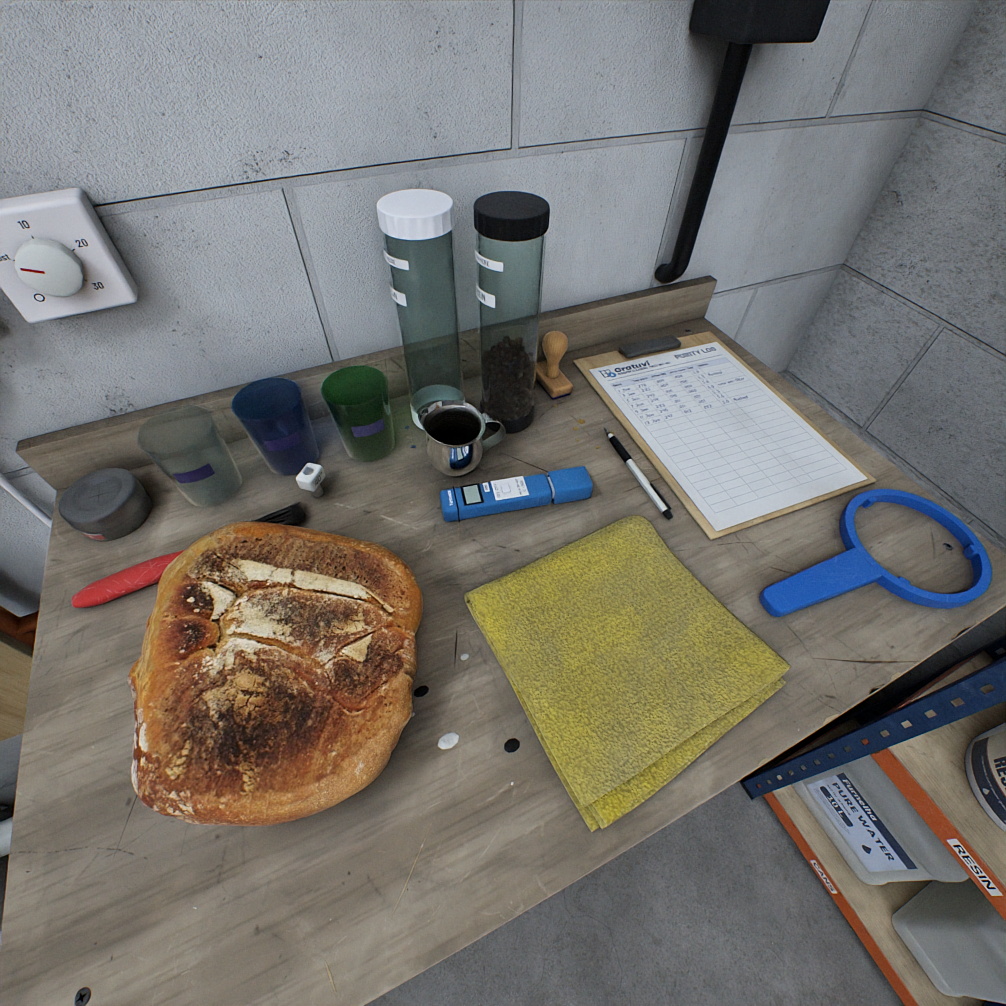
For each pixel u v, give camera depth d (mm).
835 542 492
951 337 730
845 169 688
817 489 530
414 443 568
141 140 363
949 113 643
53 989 272
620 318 685
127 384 486
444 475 537
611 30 443
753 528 501
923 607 447
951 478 793
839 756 813
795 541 491
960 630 432
